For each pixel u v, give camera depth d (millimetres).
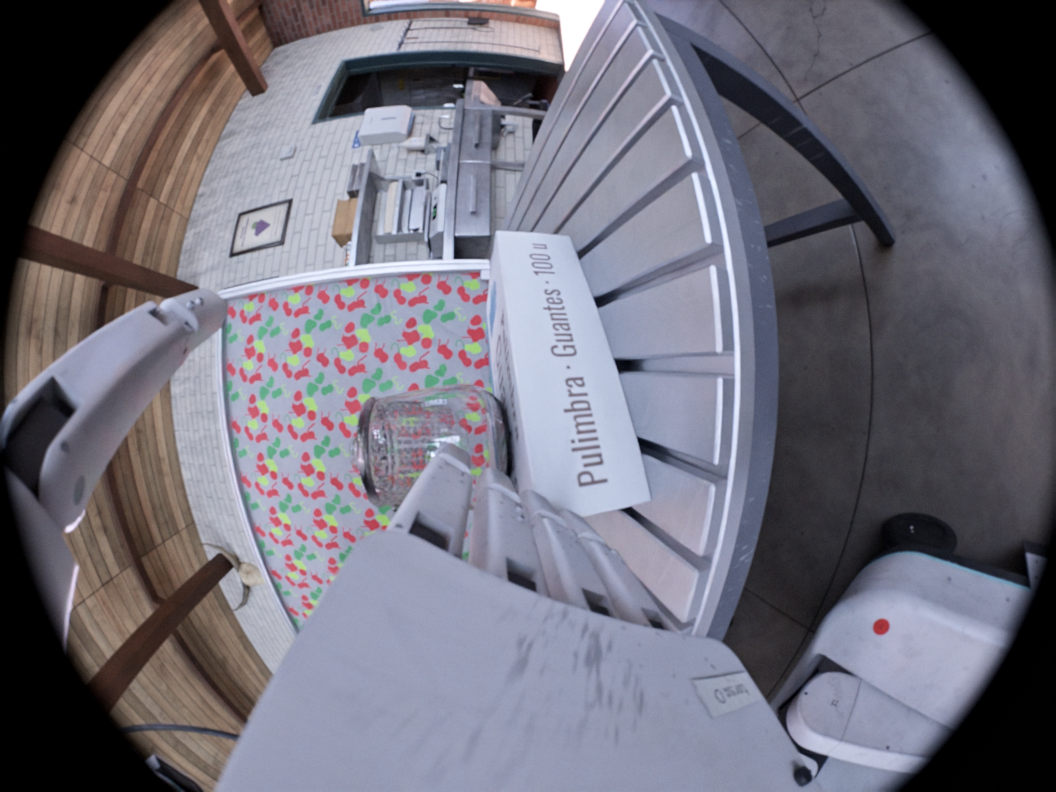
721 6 324
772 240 472
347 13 909
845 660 164
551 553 75
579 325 197
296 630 729
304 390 741
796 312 610
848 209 278
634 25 91
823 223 340
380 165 1483
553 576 66
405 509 52
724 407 109
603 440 164
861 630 164
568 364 181
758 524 139
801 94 331
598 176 184
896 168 199
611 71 130
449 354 849
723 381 107
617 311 182
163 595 614
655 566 147
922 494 253
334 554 787
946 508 182
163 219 762
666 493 142
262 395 699
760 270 125
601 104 155
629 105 126
